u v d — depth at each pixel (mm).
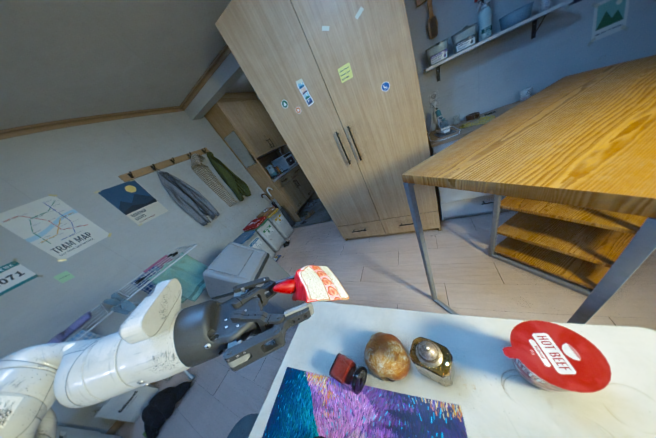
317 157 1385
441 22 1057
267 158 3143
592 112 408
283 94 1134
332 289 242
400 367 338
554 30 939
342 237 2142
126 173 1549
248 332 203
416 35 1130
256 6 866
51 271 1134
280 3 835
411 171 582
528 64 1066
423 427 286
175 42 1168
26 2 563
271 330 185
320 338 501
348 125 1153
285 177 2986
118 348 159
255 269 1140
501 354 319
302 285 236
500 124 590
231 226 2377
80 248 1267
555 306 813
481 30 979
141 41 1027
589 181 258
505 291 960
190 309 197
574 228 841
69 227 1234
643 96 369
